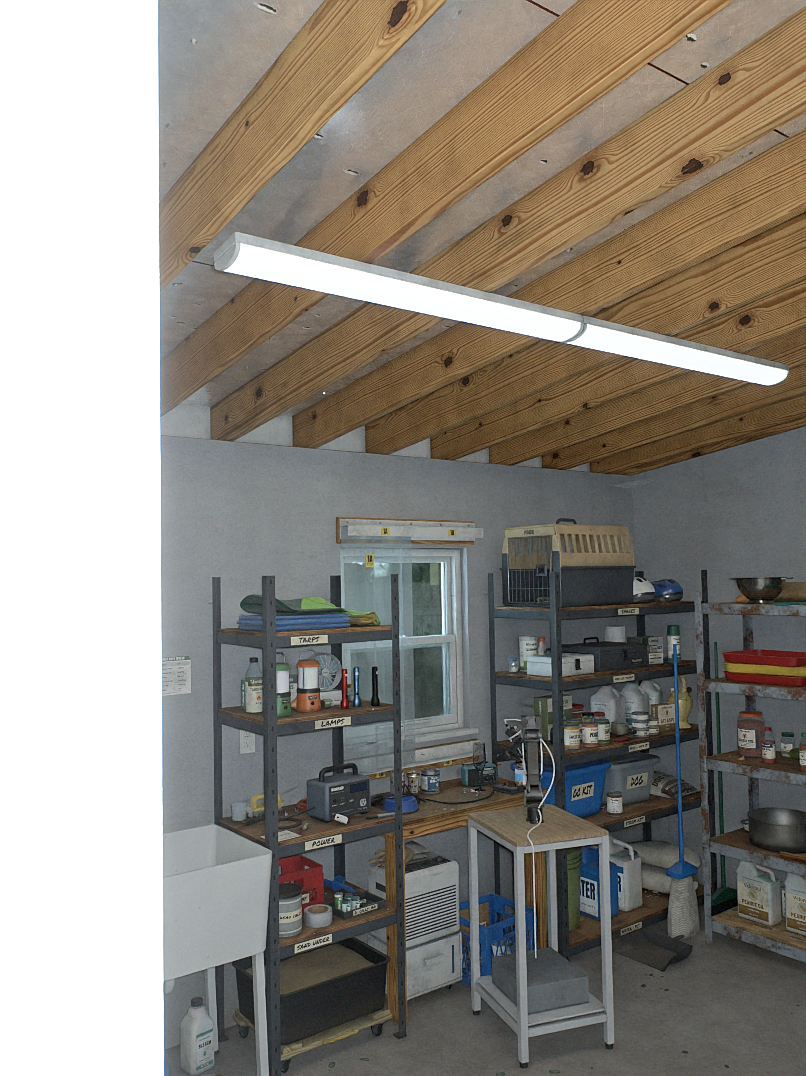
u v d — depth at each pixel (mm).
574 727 4280
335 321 3057
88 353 252
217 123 1923
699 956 4222
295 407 3981
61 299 249
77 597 247
